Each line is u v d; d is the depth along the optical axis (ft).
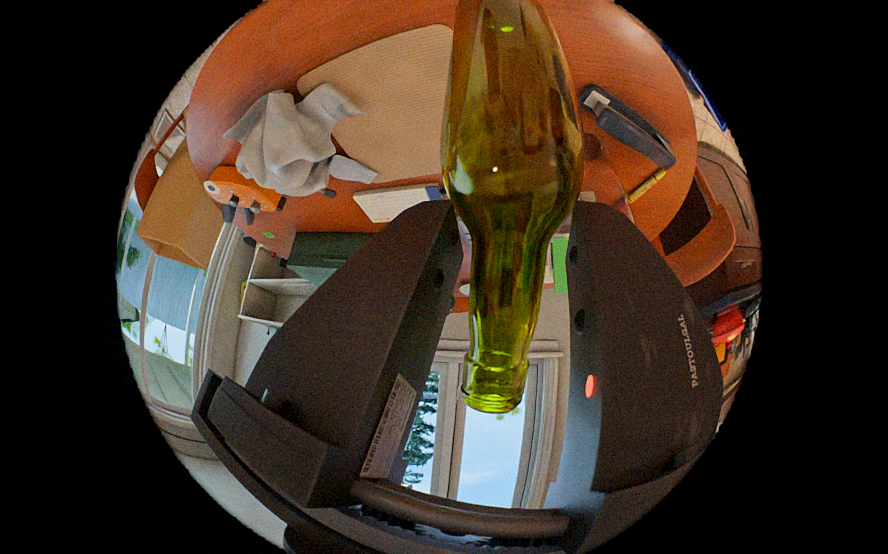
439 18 0.463
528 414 3.685
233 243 5.811
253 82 0.589
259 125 0.739
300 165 0.900
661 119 0.585
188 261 1.696
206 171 1.040
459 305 3.808
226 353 5.261
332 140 0.973
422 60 0.612
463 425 3.915
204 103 0.566
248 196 1.136
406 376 0.169
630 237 0.166
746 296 1.039
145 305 2.688
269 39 0.417
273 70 0.569
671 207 1.065
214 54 0.309
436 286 0.214
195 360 4.300
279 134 0.688
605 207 0.198
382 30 0.502
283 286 4.841
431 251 0.205
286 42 0.464
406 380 0.169
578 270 0.195
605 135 0.787
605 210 0.195
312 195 1.374
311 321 0.176
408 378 0.172
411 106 0.800
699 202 1.884
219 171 1.002
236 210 1.512
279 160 0.726
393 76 0.673
